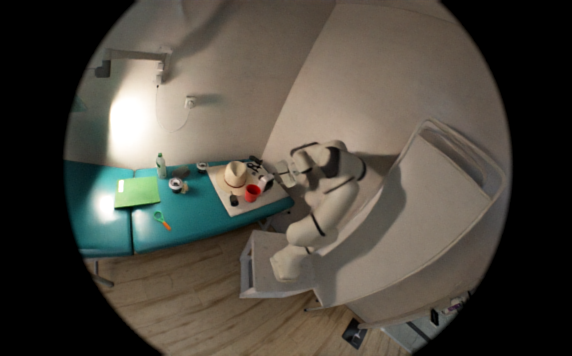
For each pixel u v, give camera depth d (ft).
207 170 3.379
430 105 1.712
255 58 2.801
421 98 1.824
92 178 0.978
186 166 2.937
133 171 2.015
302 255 1.964
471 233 1.057
